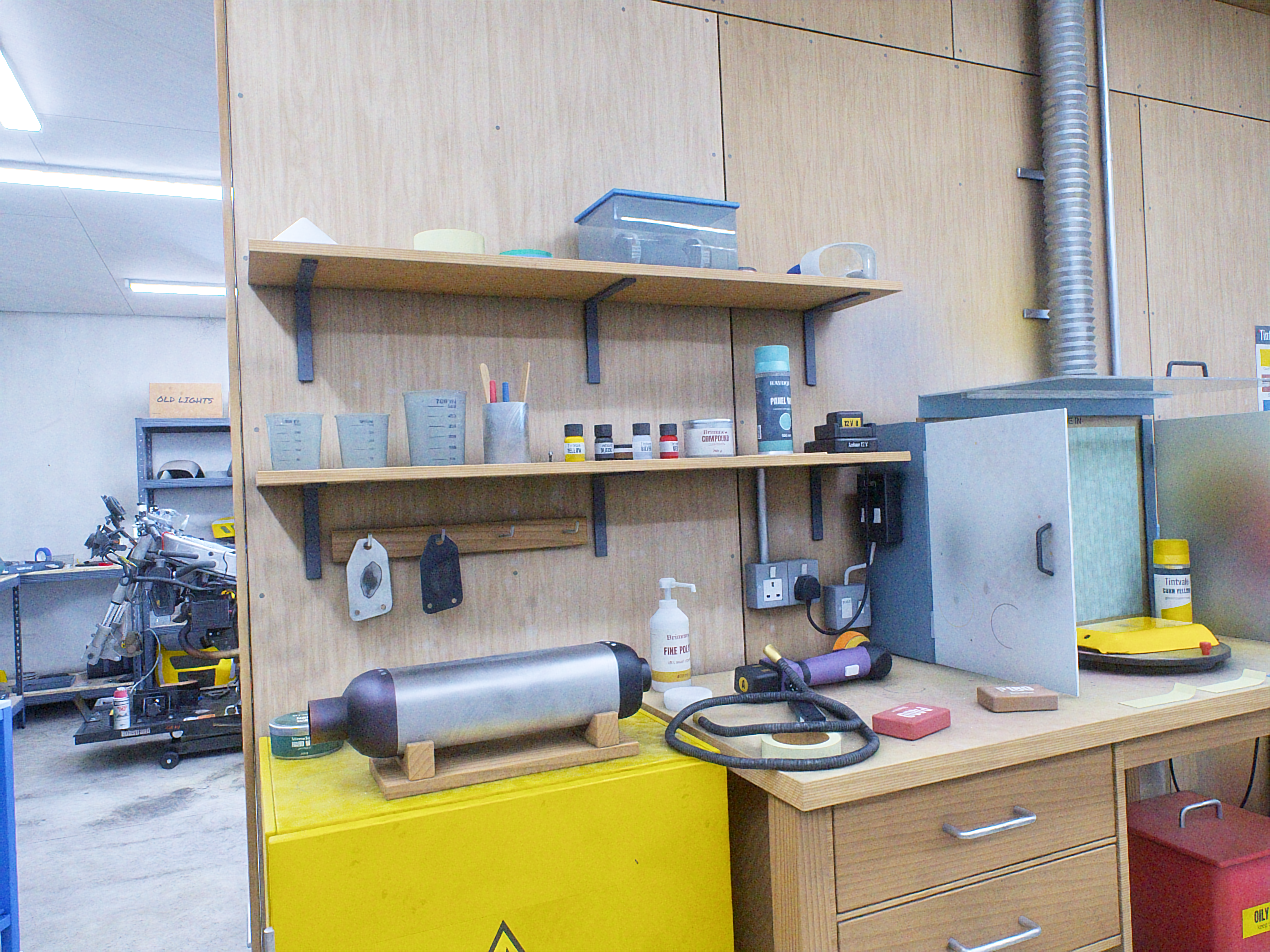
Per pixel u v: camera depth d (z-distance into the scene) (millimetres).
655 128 1715
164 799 3833
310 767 1230
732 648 1757
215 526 6029
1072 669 1422
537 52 1623
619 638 1661
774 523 1803
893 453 1659
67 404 5864
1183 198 2329
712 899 1194
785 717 1381
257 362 1422
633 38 1701
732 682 1633
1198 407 2334
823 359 1860
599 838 1131
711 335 1754
